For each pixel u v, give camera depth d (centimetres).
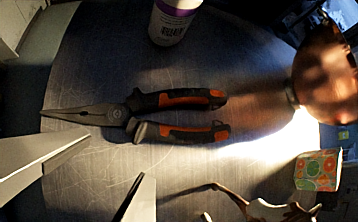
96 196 12.8
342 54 8.4
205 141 15.3
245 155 19.1
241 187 17.6
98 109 14.2
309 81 16.6
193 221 14.6
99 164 13.9
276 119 23.1
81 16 17.8
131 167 14.8
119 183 14.0
